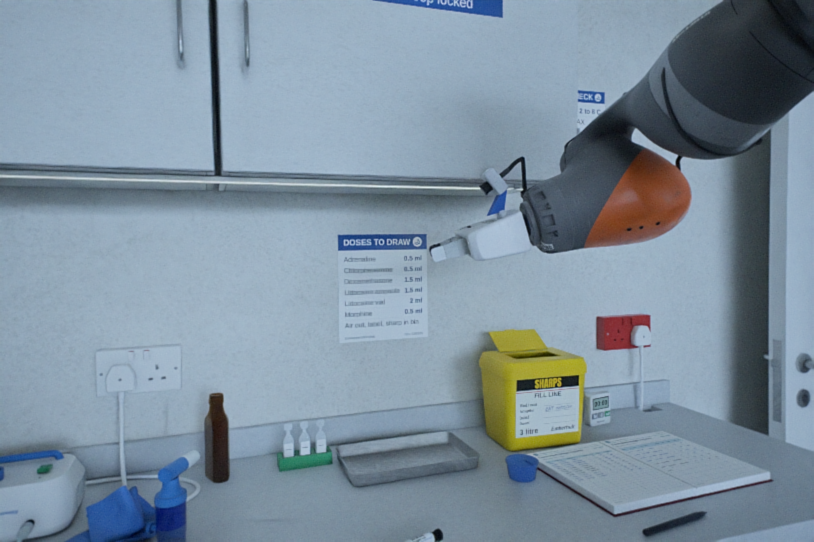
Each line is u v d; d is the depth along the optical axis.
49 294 1.073
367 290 1.273
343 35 0.917
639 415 1.433
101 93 0.806
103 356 1.076
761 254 1.667
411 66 0.957
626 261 1.511
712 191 1.600
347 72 0.921
